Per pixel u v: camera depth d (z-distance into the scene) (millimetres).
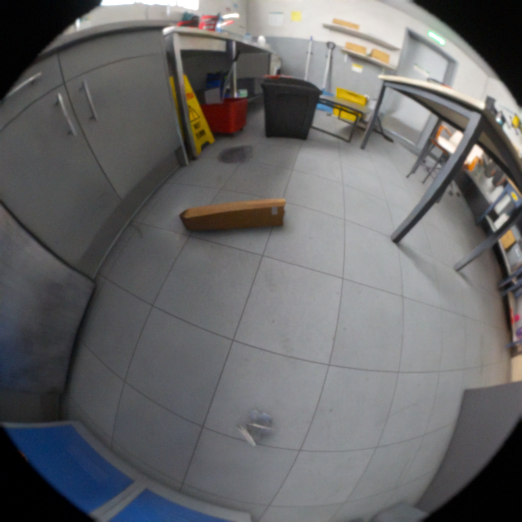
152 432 304
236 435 334
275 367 441
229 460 285
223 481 234
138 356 427
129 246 623
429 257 637
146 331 470
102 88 198
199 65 918
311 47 1064
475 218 989
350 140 1164
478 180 805
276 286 559
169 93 487
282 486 226
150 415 335
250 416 363
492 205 586
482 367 285
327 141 1157
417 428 264
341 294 548
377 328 488
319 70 1405
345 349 461
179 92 529
